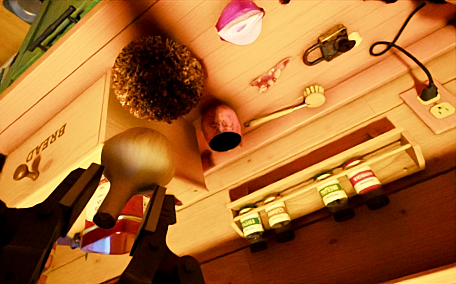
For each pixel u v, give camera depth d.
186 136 0.564
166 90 0.359
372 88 0.579
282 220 0.510
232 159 0.694
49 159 0.420
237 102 0.595
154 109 0.382
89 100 0.435
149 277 0.100
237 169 0.692
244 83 0.552
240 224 0.574
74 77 0.449
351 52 0.549
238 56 0.491
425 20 0.524
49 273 0.927
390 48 0.566
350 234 0.485
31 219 0.098
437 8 0.507
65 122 0.453
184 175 0.477
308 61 0.528
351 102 0.604
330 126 0.605
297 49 0.510
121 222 0.328
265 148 0.674
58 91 0.464
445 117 0.482
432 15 0.518
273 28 0.459
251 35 0.402
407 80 0.559
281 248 0.540
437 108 0.493
